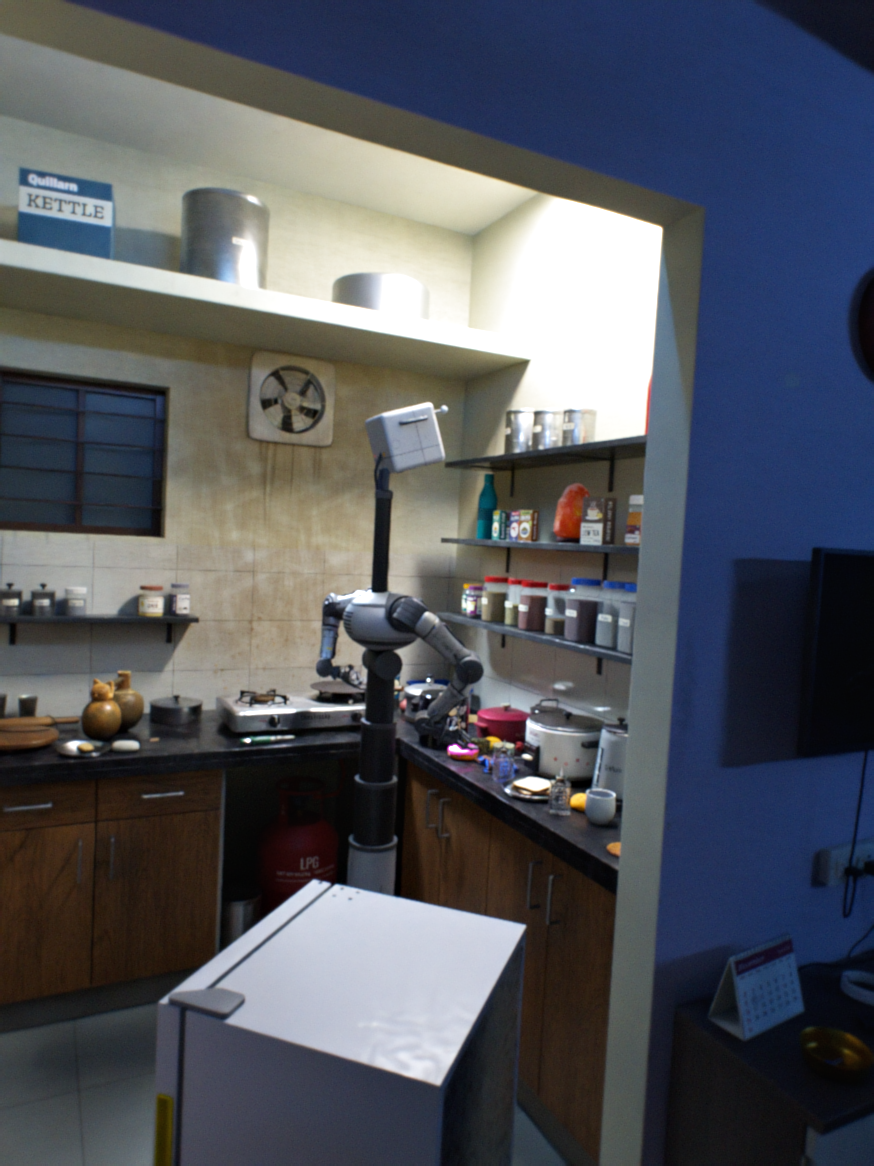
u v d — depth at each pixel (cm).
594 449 241.2
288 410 331.0
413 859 283.9
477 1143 125.2
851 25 171.5
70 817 244.6
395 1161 106.7
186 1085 117.8
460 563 362.4
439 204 327.9
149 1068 230.0
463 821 251.7
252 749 266.5
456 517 365.2
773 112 163.0
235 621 322.7
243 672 325.6
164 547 308.3
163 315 277.4
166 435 310.0
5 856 237.3
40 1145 199.6
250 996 121.9
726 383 162.4
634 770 171.3
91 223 246.3
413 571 357.2
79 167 286.0
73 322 288.6
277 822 302.5
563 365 294.3
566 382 292.3
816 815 184.5
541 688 302.1
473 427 354.5
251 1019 116.2
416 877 281.3
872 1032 161.1
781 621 174.6
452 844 257.9
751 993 159.2
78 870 243.1
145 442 315.4
